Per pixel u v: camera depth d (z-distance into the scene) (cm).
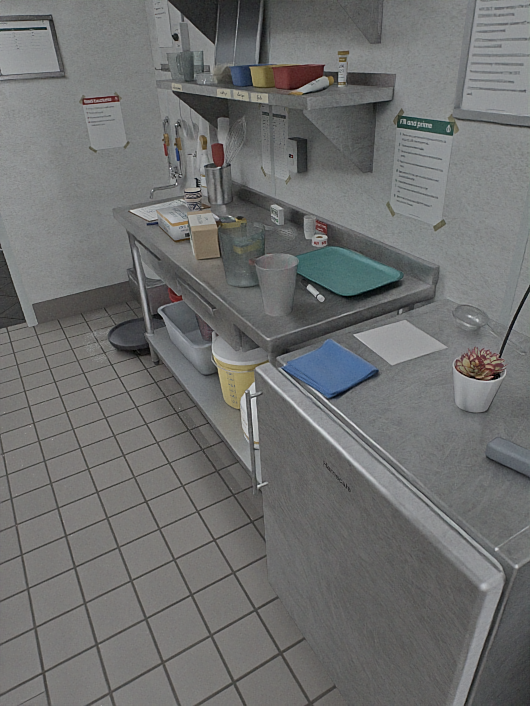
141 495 203.9
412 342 126.0
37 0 261.3
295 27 177.4
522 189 121.7
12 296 375.1
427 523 80.2
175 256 184.0
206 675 145.0
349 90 145.1
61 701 140.9
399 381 112.3
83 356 297.6
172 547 182.3
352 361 116.3
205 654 150.0
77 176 307.3
